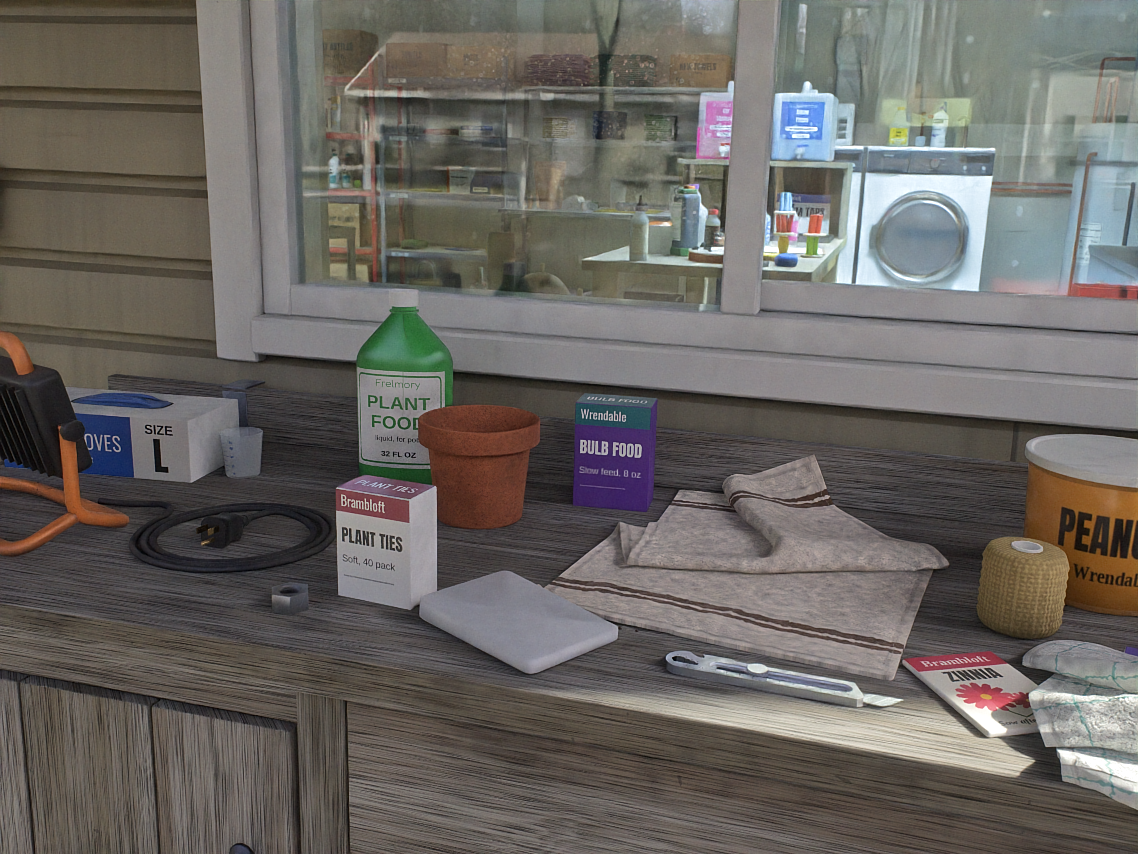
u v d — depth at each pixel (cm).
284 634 89.6
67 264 158.7
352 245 537.2
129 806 97.2
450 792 86.8
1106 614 98.5
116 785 97.1
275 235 147.6
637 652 88.1
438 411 120.6
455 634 89.0
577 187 766.0
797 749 76.2
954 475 121.6
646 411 119.7
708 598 97.9
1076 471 96.6
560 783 83.7
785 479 126.6
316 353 146.0
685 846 81.7
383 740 87.5
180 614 93.0
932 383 123.9
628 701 80.2
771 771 77.1
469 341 139.2
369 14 781.5
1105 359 121.4
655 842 82.4
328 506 121.6
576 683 82.7
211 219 147.8
